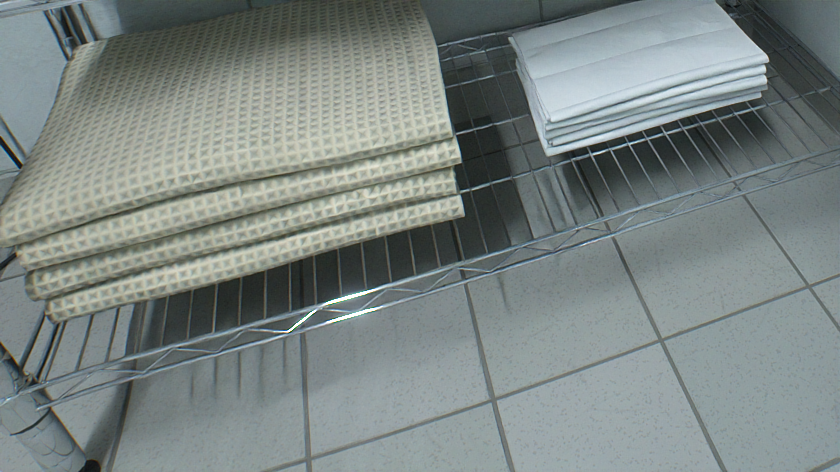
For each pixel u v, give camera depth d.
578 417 0.806
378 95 0.801
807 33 1.212
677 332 0.894
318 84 0.807
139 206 0.706
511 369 0.858
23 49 0.949
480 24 1.175
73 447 0.733
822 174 1.110
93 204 0.678
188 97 0.780
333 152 0.738
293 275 0.983
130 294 0.732
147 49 0.891
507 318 0.917
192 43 0.901
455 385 0.842
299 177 0.748
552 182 1.115
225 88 0.788
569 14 1.225
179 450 0.777
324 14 0.950
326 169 0.756
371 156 0.765
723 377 0.841
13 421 0.678
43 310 0.747
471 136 1.212
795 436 0.778
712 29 1.030
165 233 0.715
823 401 0.811
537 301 0.937
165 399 0.828
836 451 0.762
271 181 0.741
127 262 0.719
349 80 0.820
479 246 1.016
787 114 1.231
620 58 0.973
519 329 0.903
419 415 0.812
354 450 0.778
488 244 1.019
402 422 0.805
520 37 1.032
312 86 0.803
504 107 1.261
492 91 1.237
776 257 0.982
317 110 0.771
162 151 0.711
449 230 1.042
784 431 0.784
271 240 0.777
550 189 1.103
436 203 0.822
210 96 0.778
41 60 0.963
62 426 0.721
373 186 0.784
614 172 1.128
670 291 0.943
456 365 0.864
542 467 0.760
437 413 0.814
